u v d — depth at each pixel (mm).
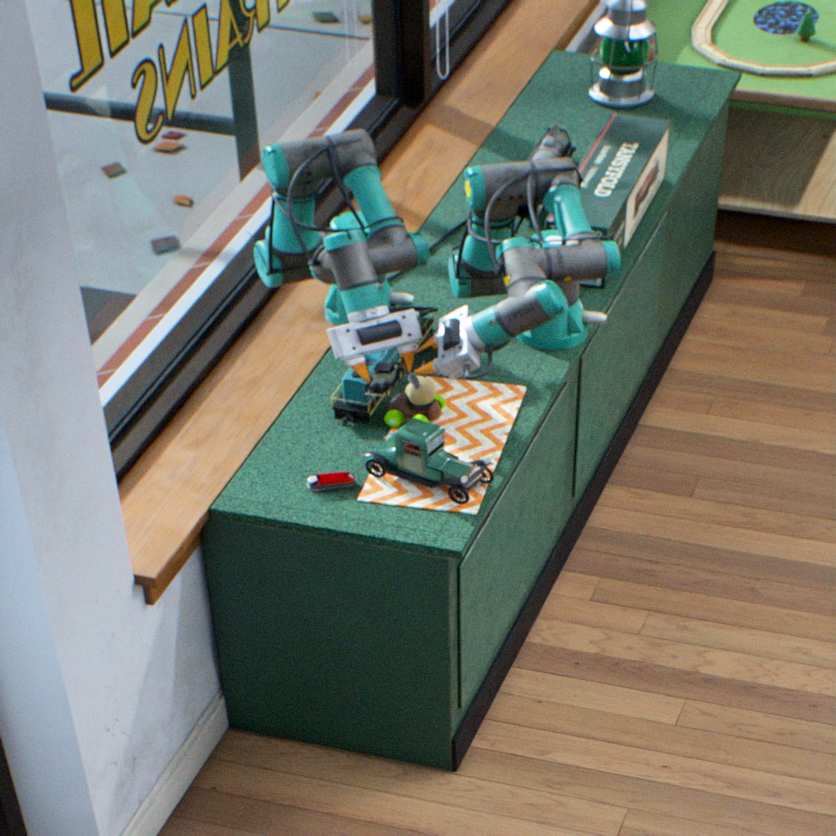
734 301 4817
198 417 3474
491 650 3640
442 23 4610
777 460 4332
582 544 4114
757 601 3976
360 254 3226
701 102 4359
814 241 5026
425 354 3624
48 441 2763
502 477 3344
